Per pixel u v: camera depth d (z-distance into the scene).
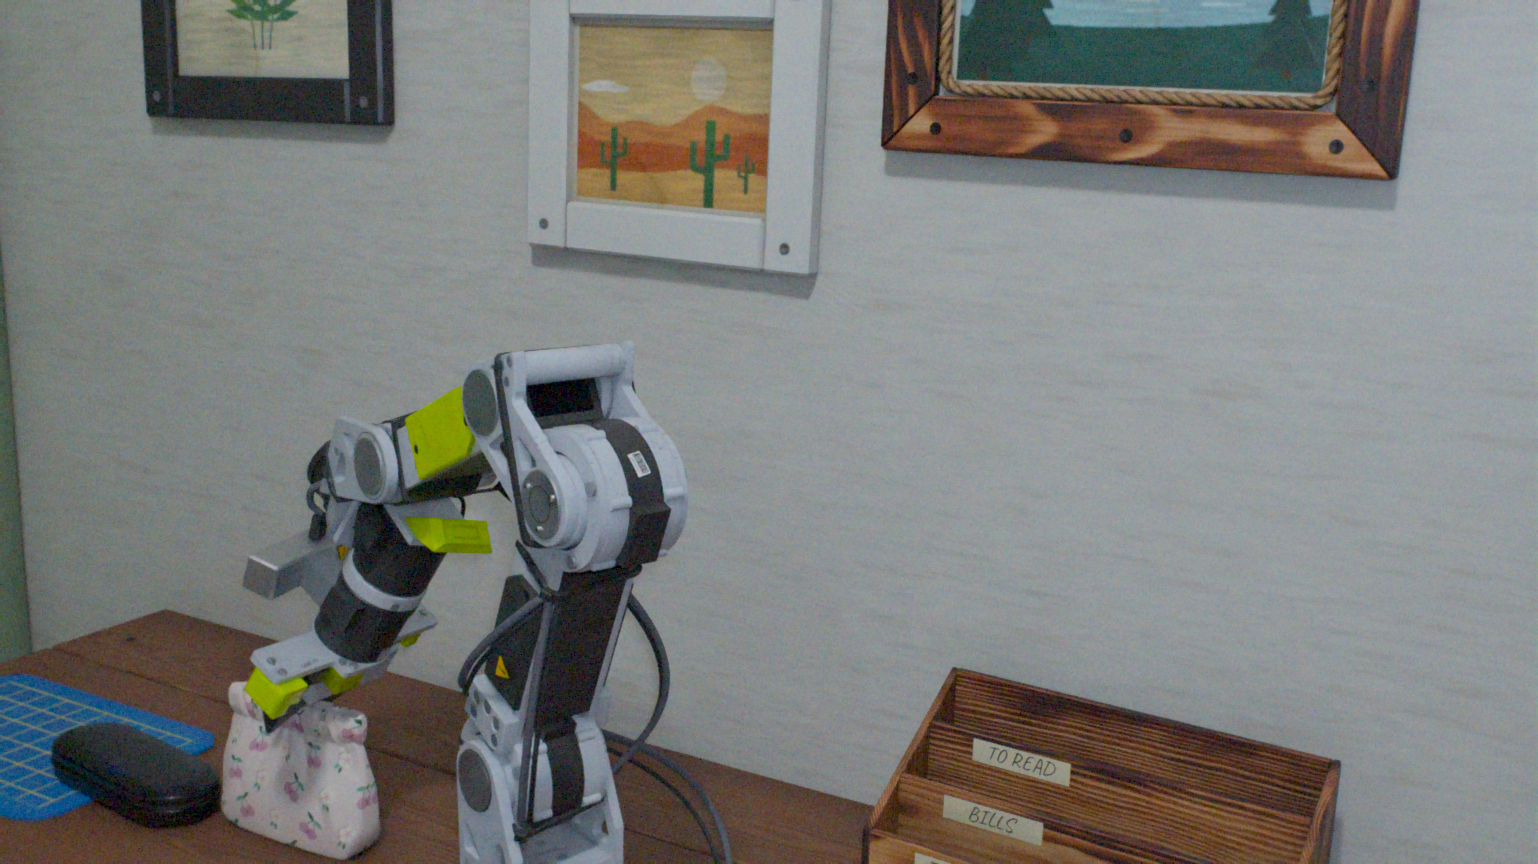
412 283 1.302
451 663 1.356
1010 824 0.977
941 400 1.078
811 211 1.084
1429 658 0.944
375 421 1.351
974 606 1.093
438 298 1.291
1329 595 0.968
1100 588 1.043
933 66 1.018
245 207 1.386
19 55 1.506
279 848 1.062
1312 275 0.940
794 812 1.145
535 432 0.796
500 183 1.237
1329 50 0.898
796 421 1.139
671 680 1.238
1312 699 0.985
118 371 1.513
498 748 0.865
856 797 1.170
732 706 1.213
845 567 1.140
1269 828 0.928
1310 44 0.909
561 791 0.880
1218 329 0.974
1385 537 0.945
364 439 0.939
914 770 1.036
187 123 1.404
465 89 1.238
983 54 1.010
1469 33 0.874
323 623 1.014
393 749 1.229
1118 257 0.998
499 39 1.213
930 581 1.107
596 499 0.775
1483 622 0.925
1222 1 0.929
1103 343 1.013
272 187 1.365
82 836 1.068
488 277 1.260
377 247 1.315
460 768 0.896
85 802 1.115
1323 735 0.985
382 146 1.292
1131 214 0.989
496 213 1.244
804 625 1.166
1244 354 0.969
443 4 1.235
